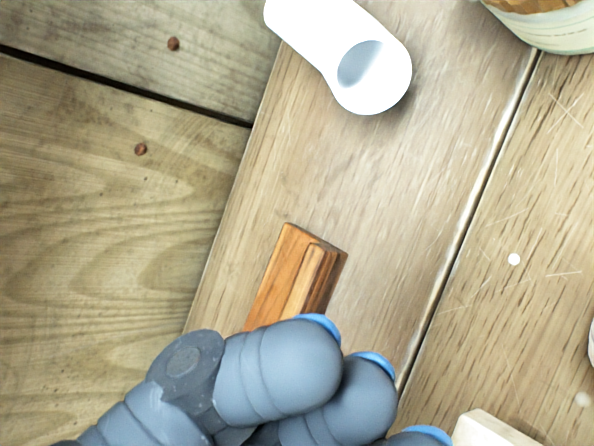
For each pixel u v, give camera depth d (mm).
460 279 300
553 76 282
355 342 333
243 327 368
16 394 343
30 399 351
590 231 267
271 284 358
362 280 333
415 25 328
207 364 135
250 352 133
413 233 318
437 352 304
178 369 137
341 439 146
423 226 315
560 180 276
